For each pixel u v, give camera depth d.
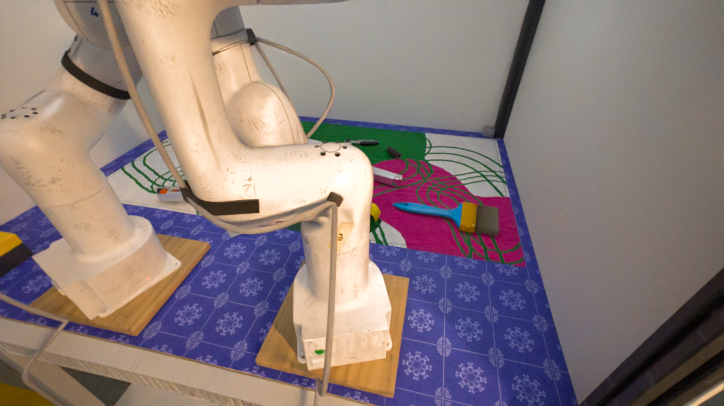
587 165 0.460
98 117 0.466
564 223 0.505
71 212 0.432
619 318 0.350
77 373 1.303
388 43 0.923
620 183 0.380
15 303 0.434
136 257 0.498
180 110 0.237
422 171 0.837
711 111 0.277
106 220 0.465
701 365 0.242
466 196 0.750
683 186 0.292
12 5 0.652
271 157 0.303
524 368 0.440
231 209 0.295
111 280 0.479
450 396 0.412
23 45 0.675
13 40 0.660
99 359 0.457
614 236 0.377
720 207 0.256
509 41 0.854
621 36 0.426
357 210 0.325
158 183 0.798
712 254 0.257
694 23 0.311
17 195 0.696
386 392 0.404
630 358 0.284
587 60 0.508
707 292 0.223
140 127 0.957
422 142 0.965
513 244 0.626
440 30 0.874
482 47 0.876
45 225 0.677
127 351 0.465
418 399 0.410
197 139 0.254
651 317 0.308
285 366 0.429
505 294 0.535
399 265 0.586
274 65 1.038
